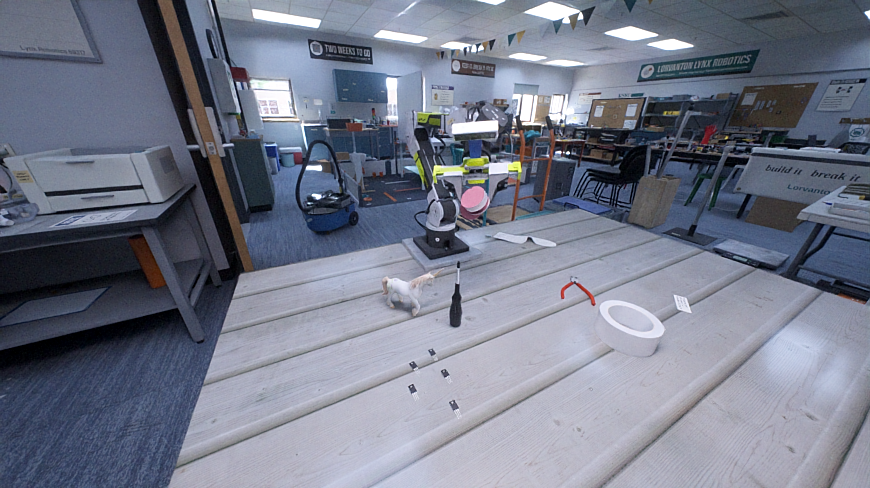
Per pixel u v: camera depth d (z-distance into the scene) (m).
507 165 0.546
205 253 1.788
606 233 1.036
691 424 0.392
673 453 0.358
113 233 1.125
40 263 1.493
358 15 5.059
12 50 1.212
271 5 4.652
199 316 1.633
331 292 0.669
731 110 6.944
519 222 1.130
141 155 1.219
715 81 7.126
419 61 7.411
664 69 7.989
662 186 2.834
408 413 0.401
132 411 1.112
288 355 0.493
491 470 0.338
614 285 0.715
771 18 4.876
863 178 1.926
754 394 0.437
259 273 0.743
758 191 2.370
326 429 0.379
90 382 1.227
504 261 0.825
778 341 0.542
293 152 6.379
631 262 0.831
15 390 1.187
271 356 0.491
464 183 4.715
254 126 4.911
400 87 4.454
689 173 6.180
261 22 5.540
